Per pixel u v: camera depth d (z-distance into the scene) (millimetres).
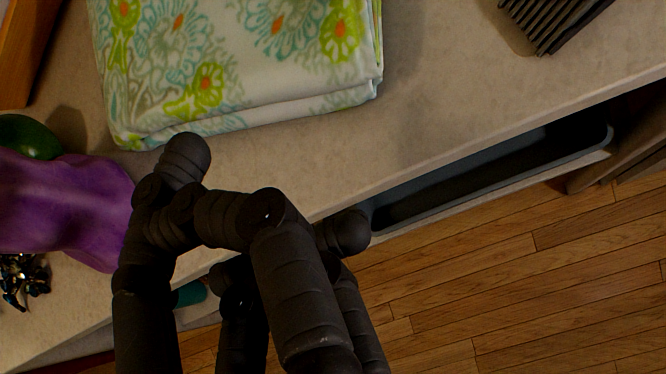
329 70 181
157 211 116
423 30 197
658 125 429
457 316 1006
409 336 1058
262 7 183
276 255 89
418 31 198
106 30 202
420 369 1075
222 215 101
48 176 216
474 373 1037
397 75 207
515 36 187
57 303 330
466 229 939
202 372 1288
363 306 129
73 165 244
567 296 918
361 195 239
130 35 200
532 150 578
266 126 236
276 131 235
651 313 874
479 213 920
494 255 938
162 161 120
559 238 886
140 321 107
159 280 118
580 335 934
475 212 922
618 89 187
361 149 225
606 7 171
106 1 196
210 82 196
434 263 984
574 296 913
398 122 215
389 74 208
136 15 197
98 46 209
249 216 96
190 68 198
